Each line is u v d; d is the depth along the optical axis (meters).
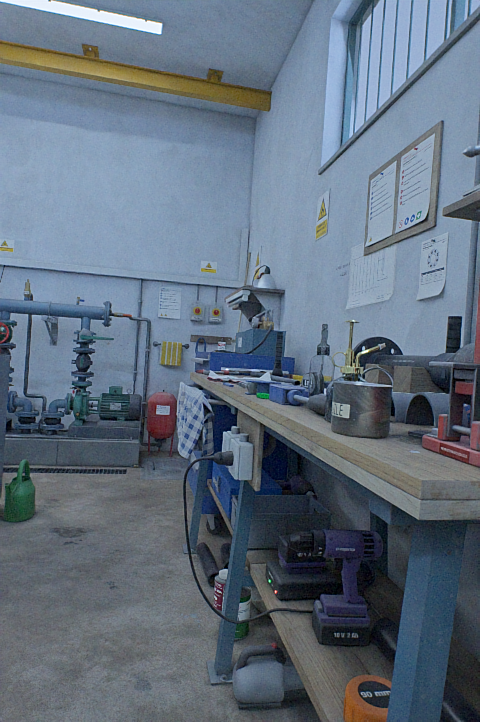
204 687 1.333
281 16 3.176
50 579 1.885
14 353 4.148
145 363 4.329
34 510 2.585
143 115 4.336
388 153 1.926
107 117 4.270
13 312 3.766
